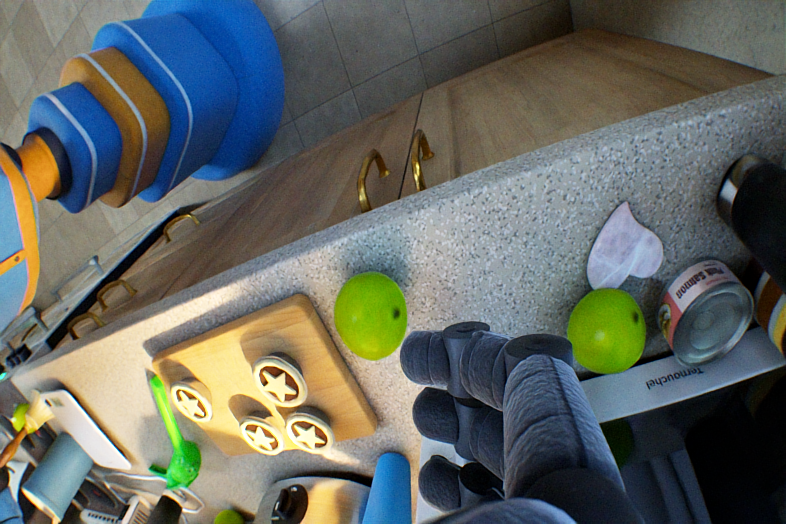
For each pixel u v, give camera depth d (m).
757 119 0.209
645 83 0.395
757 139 0.216
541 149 0.284
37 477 0.595
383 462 0.460
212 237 0.731
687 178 0.244
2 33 1.063
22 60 1.126
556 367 0.066
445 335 0.100
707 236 0.264
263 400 0.426
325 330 0.369
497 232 0.293
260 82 0.978
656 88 0.371
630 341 0.253
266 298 0.364
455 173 0.420
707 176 0.240
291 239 0.497
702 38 0.400
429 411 0.113
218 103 0.879
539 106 0.477
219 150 1.070
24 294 0.479
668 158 0.240
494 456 0.093
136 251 1.096
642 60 0.472
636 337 0.255
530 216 0.282
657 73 0.422
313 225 0.493
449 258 0.312
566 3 0.895
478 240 0.299
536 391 0.058
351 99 1.122
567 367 0.068
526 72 0.661
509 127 0.459
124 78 0.652
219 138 1.020
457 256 0.310
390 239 0.310
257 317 0.358
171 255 0.819
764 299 0.247
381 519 0.392
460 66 1.030
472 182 0.290
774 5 0.257
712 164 0.234
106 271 1.005
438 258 0.313
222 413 0.458
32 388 0.618
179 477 0.507
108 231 1.540
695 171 0.240
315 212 0.530
